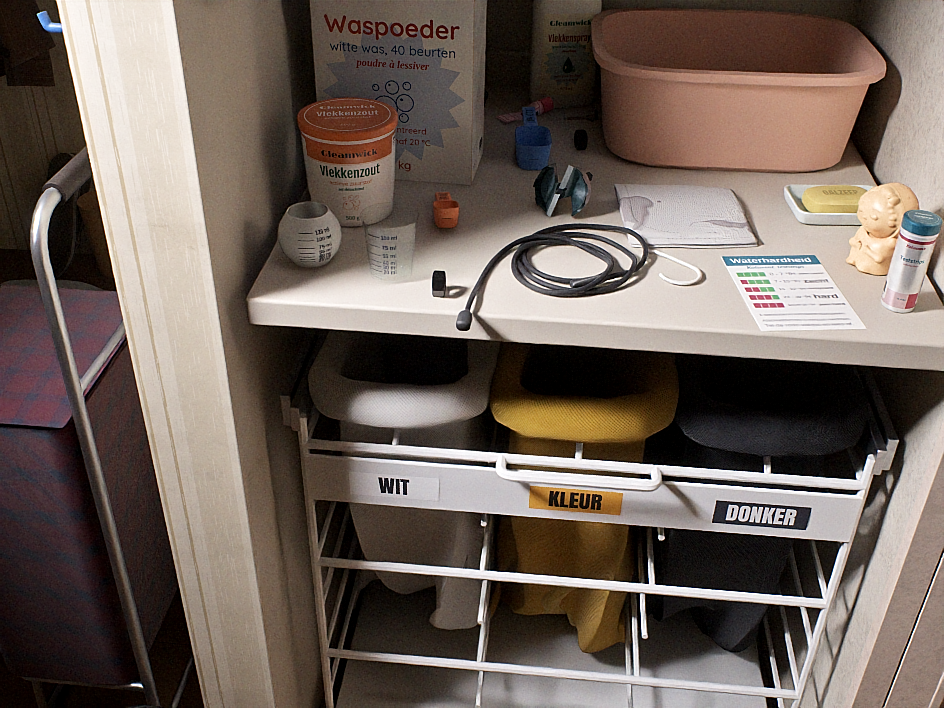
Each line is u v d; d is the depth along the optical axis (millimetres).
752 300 1032
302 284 1047
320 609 1369
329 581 1412
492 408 1197
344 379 1190
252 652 1299
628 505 1207
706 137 1265
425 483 1219
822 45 1407
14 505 1272
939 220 968
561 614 1695
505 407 1174
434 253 1106
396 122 1123
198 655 1313
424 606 1705
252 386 1147
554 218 1181
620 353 1392
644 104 1250
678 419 1192
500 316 1004
